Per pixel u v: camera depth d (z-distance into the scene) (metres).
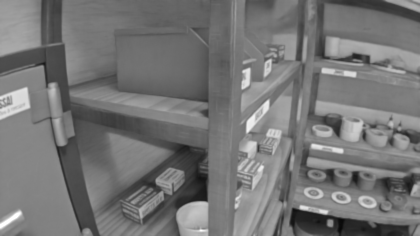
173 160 1.033
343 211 1.280
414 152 1.074
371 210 1.246
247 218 0.711
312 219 1.615
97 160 0.705
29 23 0.435
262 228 1.182
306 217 1.639
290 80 0.850
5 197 0.278
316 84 1.571
